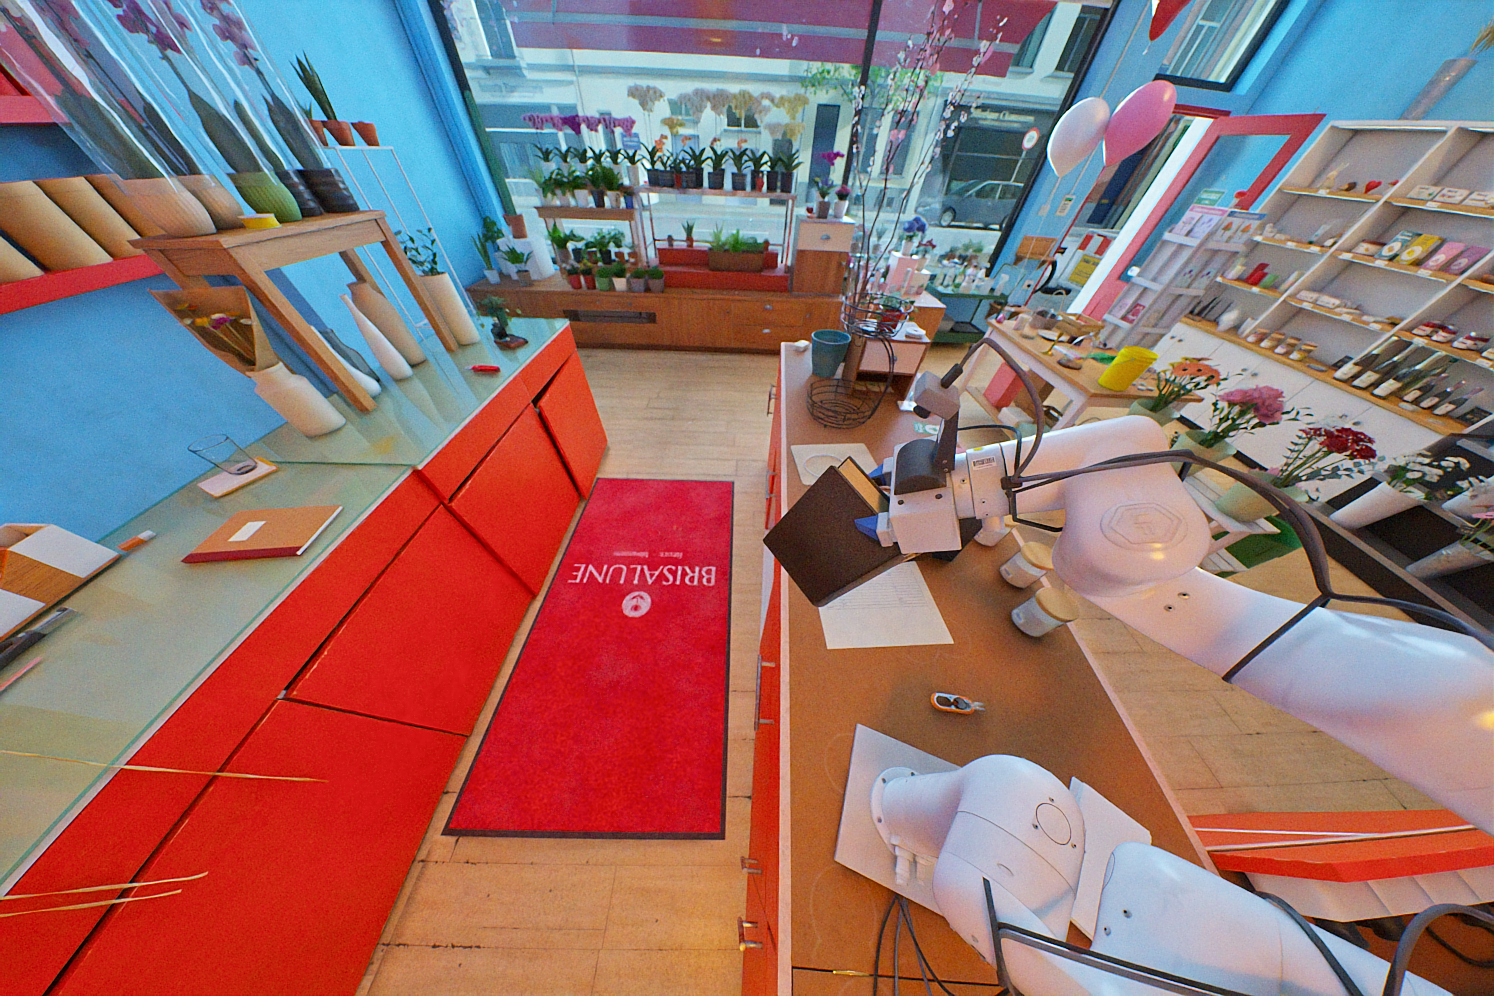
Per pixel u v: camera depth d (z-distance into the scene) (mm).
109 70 1215
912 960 431
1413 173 2011
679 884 1076
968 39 3696
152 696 590
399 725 1024
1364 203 2332
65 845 476
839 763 577
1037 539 2129
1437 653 159
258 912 698
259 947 697
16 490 1226
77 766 515
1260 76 2773
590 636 1617
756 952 654
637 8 3524
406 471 1026
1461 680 147
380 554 961
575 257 3431
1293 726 1431
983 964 429
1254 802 1247
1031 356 2328
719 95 2811
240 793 675
